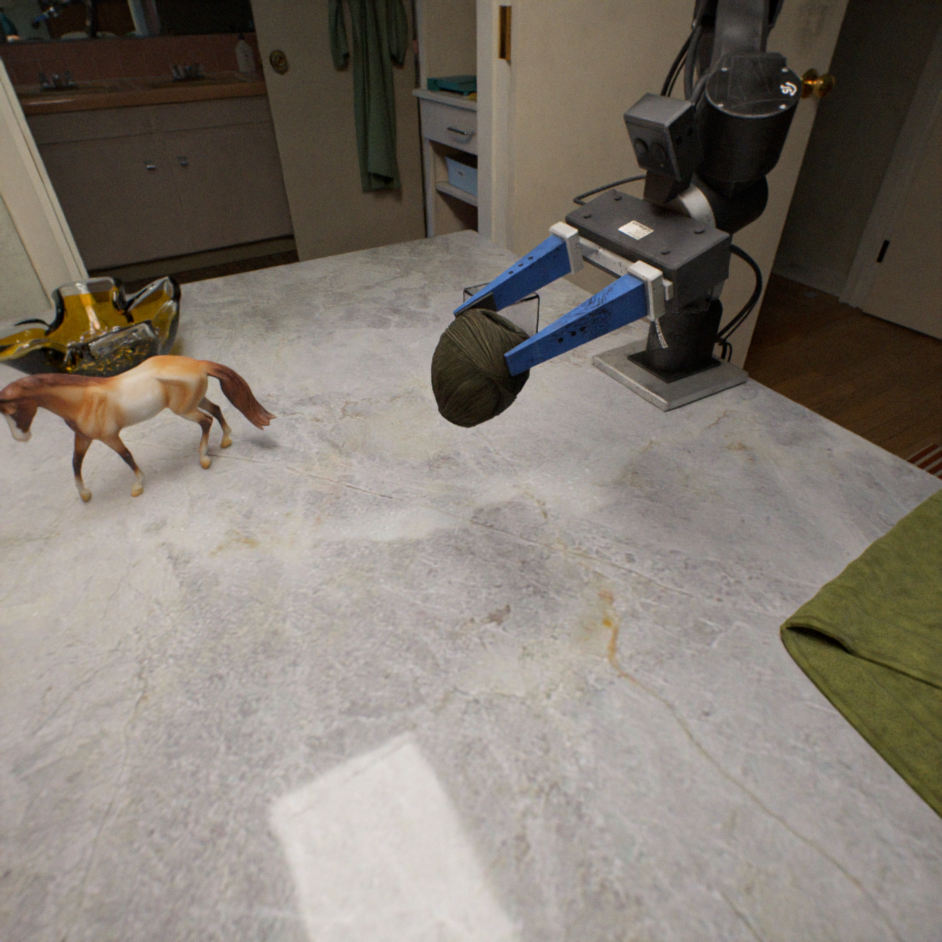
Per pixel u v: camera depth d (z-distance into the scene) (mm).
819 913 347
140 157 2754
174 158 2823
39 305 1088
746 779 406
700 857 370
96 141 2653
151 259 2997
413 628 504
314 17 2339
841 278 2778
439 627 505
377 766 416
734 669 471
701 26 606
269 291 1067
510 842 378
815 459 675
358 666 477
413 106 2634
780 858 369
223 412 765
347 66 2467
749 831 381
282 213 3191
